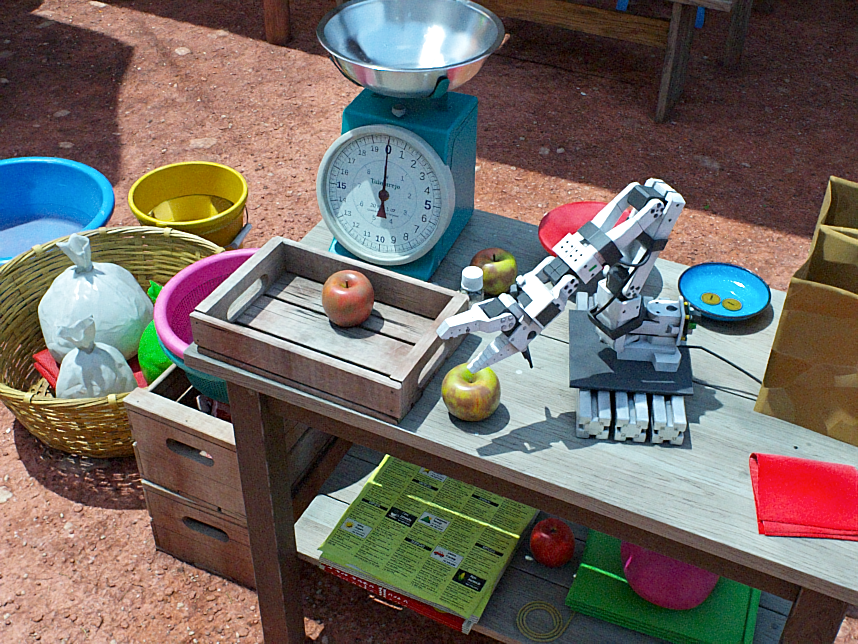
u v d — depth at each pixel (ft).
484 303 4.285
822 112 11.777
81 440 7.336
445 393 4.533
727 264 5.372
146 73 12.301
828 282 4.632
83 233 8.339
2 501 7.335
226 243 8.808
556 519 5.961
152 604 6.718
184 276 6.520
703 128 11.475
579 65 12.597
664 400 4.552
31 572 6.886
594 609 5.677
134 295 7.873
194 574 6.893
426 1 5.380
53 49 12.753
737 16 12.112
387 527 6.015
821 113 11.763
